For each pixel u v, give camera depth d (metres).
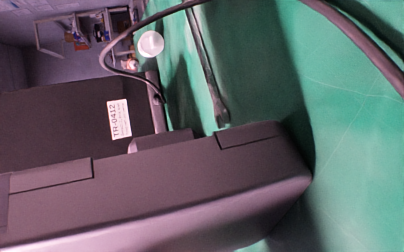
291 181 0.096
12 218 0.077
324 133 0.094
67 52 6.794
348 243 0.089
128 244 0.093
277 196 0.102
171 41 0.297
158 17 0.158
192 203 0.087
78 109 0.346
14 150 0.295
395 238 0.070
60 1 3.450
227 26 0.154
